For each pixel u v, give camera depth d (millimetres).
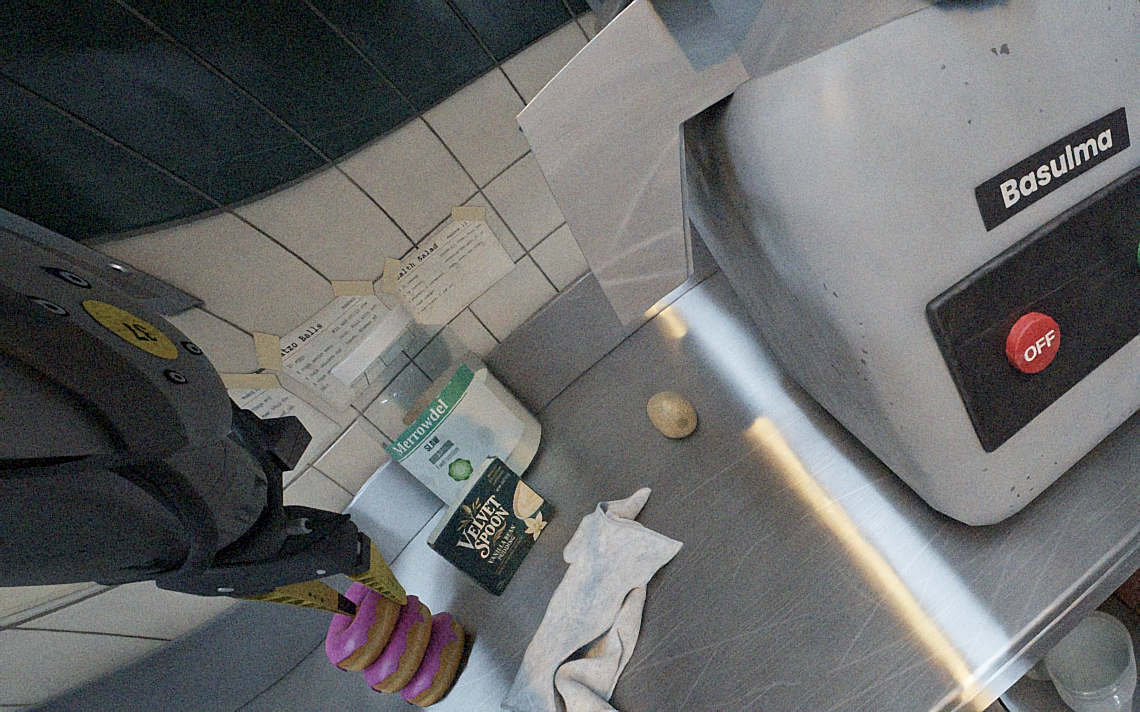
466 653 473
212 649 560
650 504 497
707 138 235
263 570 275
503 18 459
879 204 201
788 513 430
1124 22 212
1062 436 326
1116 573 344
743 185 227
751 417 522
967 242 227
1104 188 245
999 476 314
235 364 471
